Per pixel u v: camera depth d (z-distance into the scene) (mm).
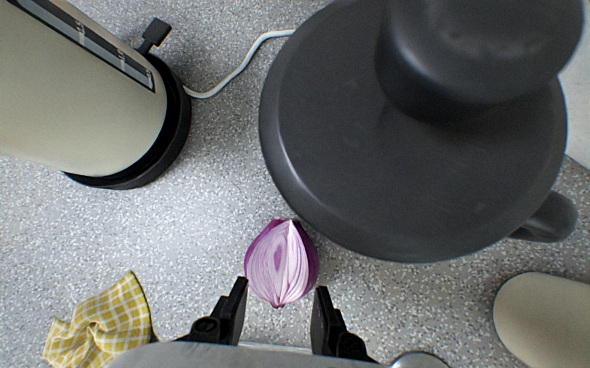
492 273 228
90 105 185
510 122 66
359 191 68
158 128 251
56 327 266
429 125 67
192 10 313
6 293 281
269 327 243
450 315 226
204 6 312
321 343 108
